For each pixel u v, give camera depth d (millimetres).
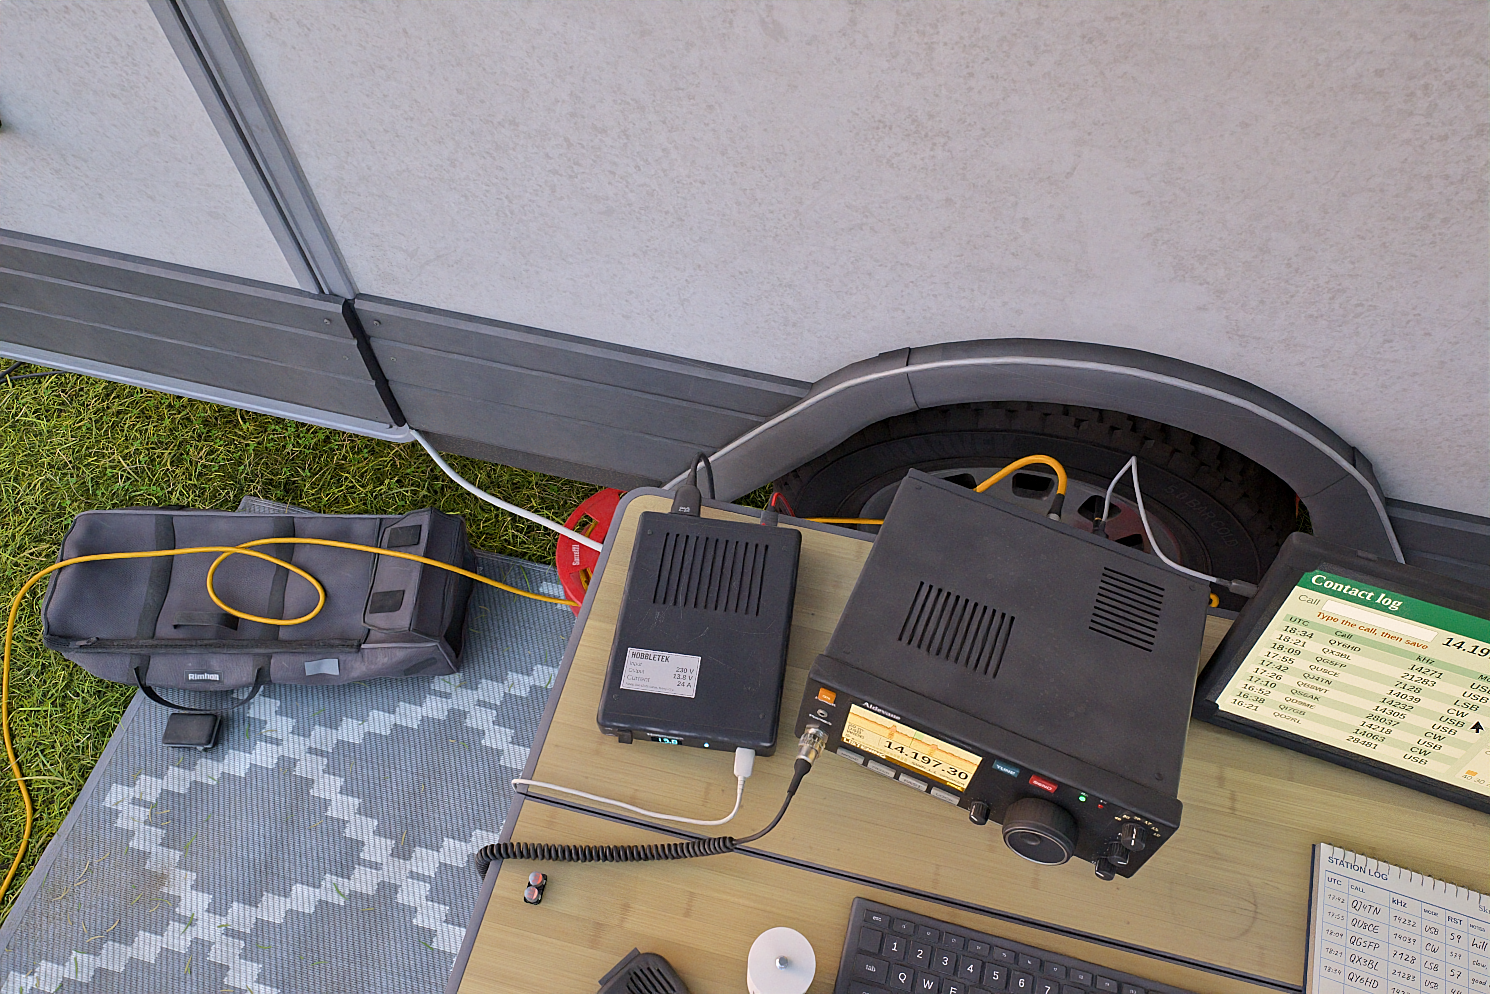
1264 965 803
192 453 1847
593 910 820
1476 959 796
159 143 990
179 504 1781
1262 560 1258
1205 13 657
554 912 819
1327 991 784
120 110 964
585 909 821
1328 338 860
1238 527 1209
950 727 749
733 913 820
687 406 1142
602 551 979
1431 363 857
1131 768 743
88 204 1102
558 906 822
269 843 1511
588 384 1155
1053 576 850
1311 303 833
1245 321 866
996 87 737
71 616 1569
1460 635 760
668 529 946
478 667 1648
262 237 1077
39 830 1524
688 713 860
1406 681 801
